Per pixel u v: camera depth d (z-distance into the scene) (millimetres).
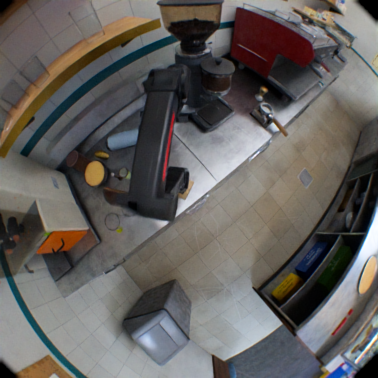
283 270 1207
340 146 1549
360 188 1026
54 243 458
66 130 536
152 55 541
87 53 222
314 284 803
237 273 1371
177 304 1011
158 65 570
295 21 367
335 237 945
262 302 1261
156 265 1450
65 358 238
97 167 653
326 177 1484
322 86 761
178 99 278
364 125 1402
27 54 169
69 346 331
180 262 1442
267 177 1553
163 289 1209
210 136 719
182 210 656
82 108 544
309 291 795
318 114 1684
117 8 244
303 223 1407
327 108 1703
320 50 331
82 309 640
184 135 730
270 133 702
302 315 744
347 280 471
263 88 667
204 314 1291
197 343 1194
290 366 828
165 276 1419
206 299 1333
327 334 379
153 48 505
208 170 685
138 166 236
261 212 1482
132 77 565
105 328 652
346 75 1156
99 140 769
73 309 580
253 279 1339
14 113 231
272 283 1186
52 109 428
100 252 640
